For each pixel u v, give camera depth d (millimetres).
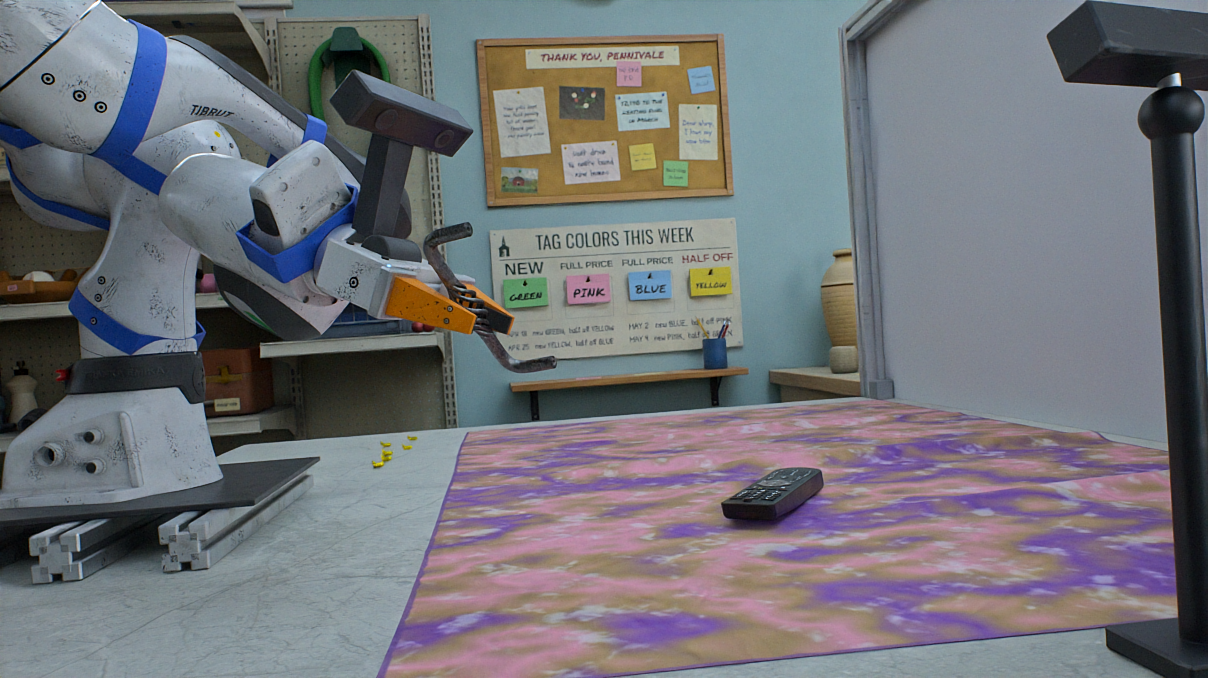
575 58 2705
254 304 748
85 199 908
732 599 582
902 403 1706
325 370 2570
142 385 899
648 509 883
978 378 1488
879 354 1852
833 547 694
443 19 2660
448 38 2662
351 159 799
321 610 621
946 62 1522
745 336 2792
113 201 892
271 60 2534
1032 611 523
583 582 644
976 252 1467
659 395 2755
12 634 614
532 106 2688
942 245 1578
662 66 2742
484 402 2682
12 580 768
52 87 627
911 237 1695
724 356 2676
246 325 2540
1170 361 433
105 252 893
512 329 2680
